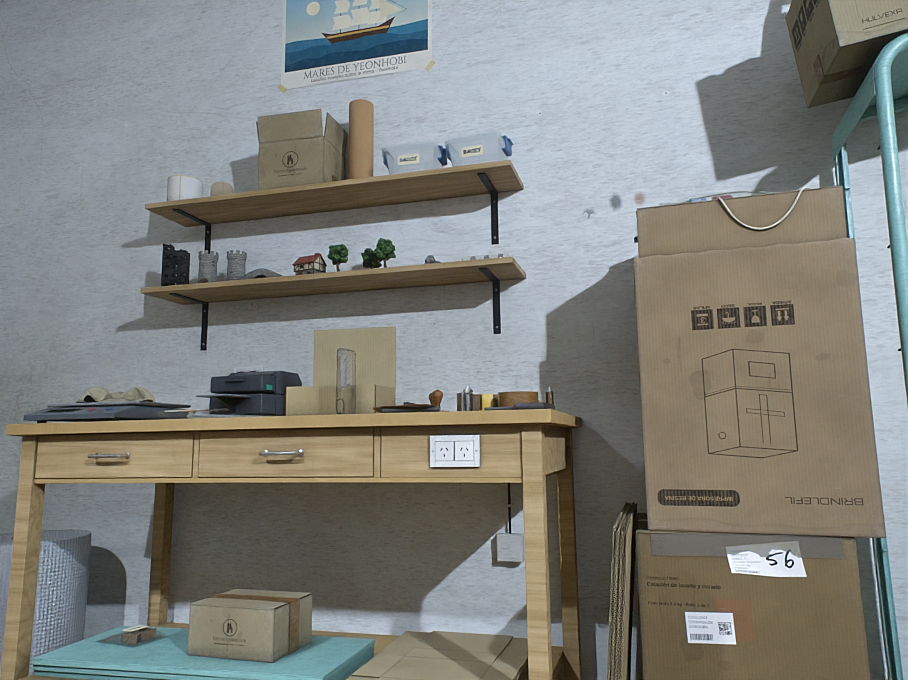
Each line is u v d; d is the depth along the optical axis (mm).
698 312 1671
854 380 1556
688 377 1656
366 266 2318
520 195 2305
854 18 1648
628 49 2272
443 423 1595
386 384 1949
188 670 1752
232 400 2132
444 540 2217
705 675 1561
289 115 2334
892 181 1578
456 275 2203
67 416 1923
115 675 1809
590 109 2279
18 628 1867
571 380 2175
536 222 2277
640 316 1709
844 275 1590
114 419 1919
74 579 2259
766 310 1626
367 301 2405
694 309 1675
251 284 2292
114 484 2584
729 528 1588
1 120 2983
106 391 2119
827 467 1548
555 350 2202
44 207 2856
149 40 2825
